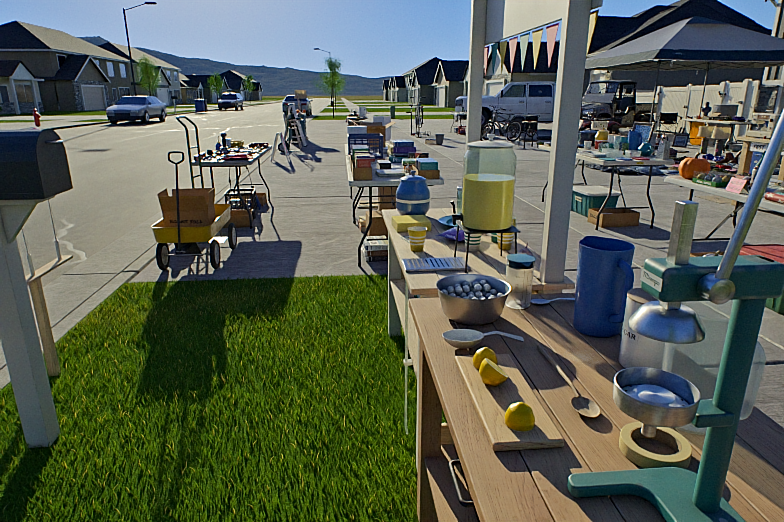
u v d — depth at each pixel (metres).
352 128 5.870
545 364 1.226
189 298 3.749
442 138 15.202
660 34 12.743
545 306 1.562
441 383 1.147
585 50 1.603
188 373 2.718
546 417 0.994
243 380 2.674
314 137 18.174
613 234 5.441
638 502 0.811
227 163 5.396
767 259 0.659
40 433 2.155
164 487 1.924
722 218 6.118
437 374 1.184
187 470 2.029
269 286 3.997
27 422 2.135
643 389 0.717
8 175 1.797
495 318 1.427
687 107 18.319
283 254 4.805
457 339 1.327
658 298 0.643
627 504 0.807
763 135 6.366
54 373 2.724
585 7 1.566
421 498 1.731
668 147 5.370
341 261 4.595
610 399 1.085
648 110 18.219
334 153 13.141
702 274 0.630
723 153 12.771
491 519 0.779
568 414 1.034
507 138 16.109
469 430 0.986
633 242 5.144
